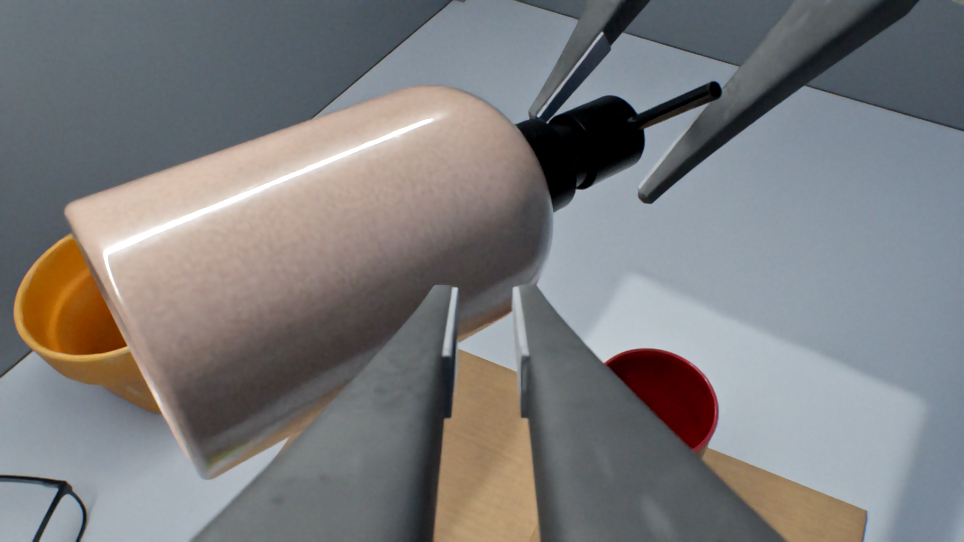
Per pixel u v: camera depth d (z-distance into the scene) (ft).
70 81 1.991
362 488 0.243
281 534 0.219
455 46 3.103
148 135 2.262
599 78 2.909
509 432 1.945
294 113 2.761
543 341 0.372
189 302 0.507
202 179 0.561
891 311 2.137
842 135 2.620
